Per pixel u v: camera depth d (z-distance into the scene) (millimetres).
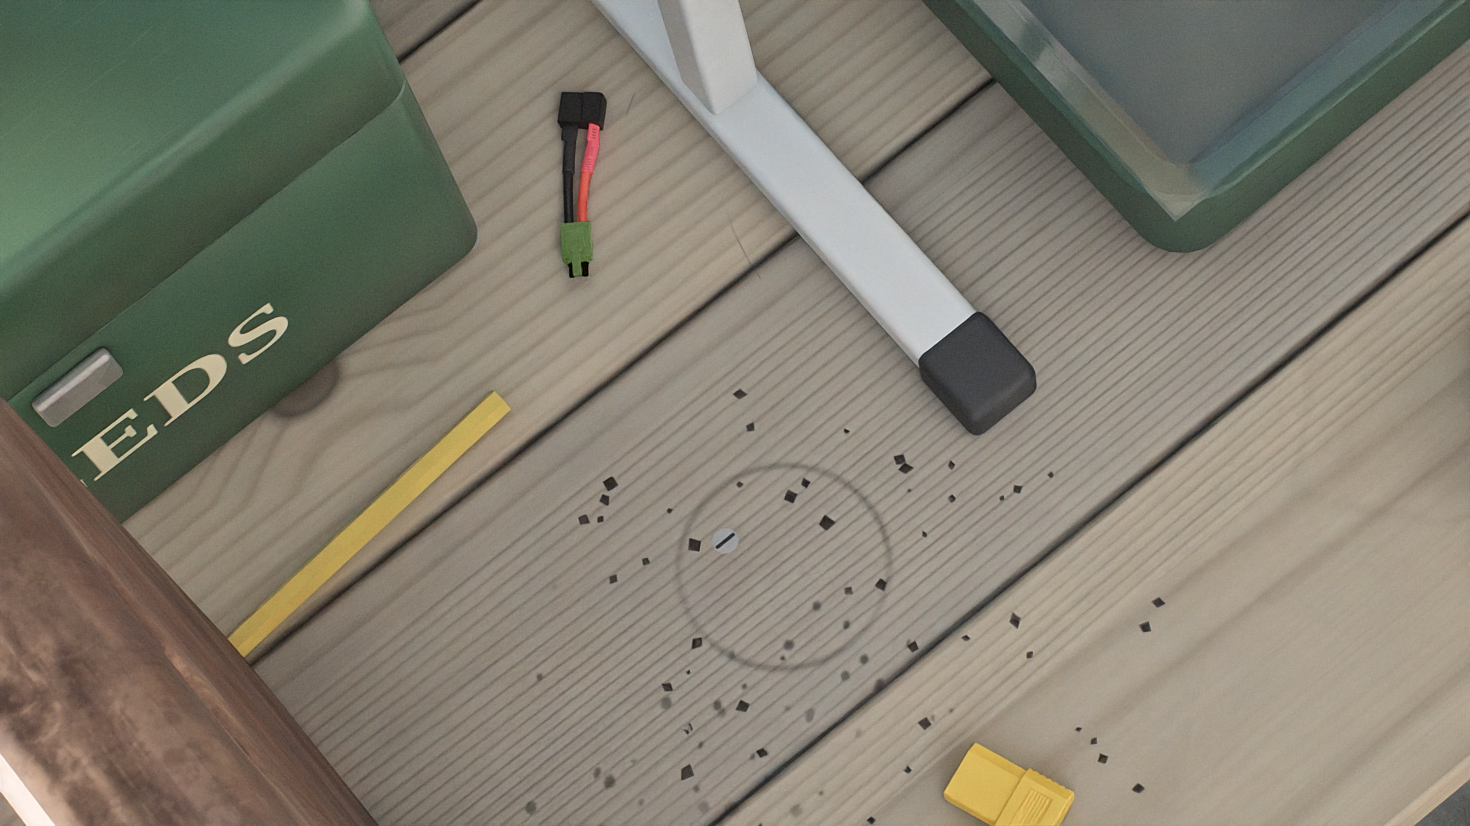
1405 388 952
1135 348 963
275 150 869
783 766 944
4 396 874
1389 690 928
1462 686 927
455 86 1007
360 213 925
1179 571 943
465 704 952
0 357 858
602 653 953
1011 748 934
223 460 980
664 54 990
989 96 990
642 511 964
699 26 930
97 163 844
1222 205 938
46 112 849
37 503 554
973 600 948
